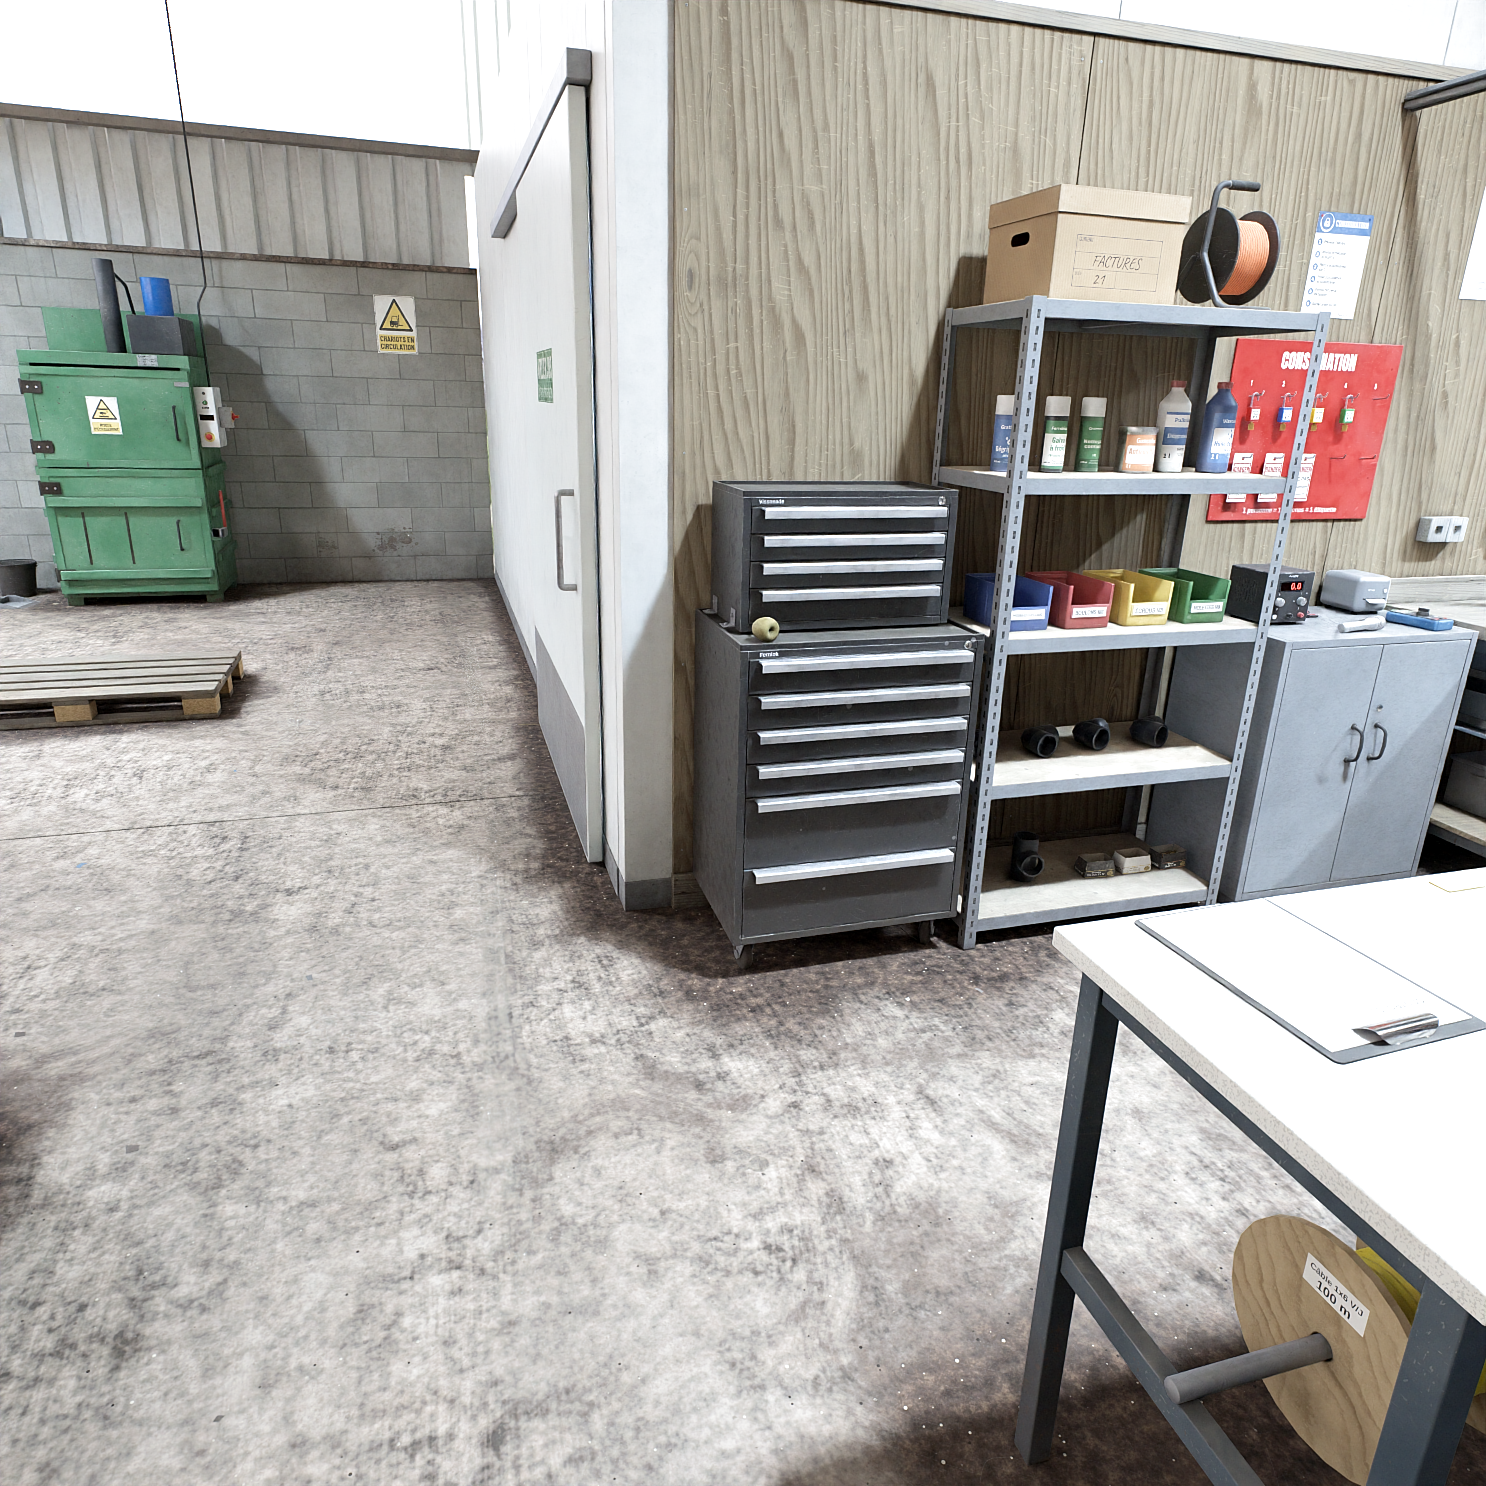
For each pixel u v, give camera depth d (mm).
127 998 2684
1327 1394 1283
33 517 7648
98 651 6056
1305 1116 993
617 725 3096
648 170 2564
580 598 3209
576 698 3481
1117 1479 1555
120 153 7331
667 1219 2012
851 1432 1612
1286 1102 1012
